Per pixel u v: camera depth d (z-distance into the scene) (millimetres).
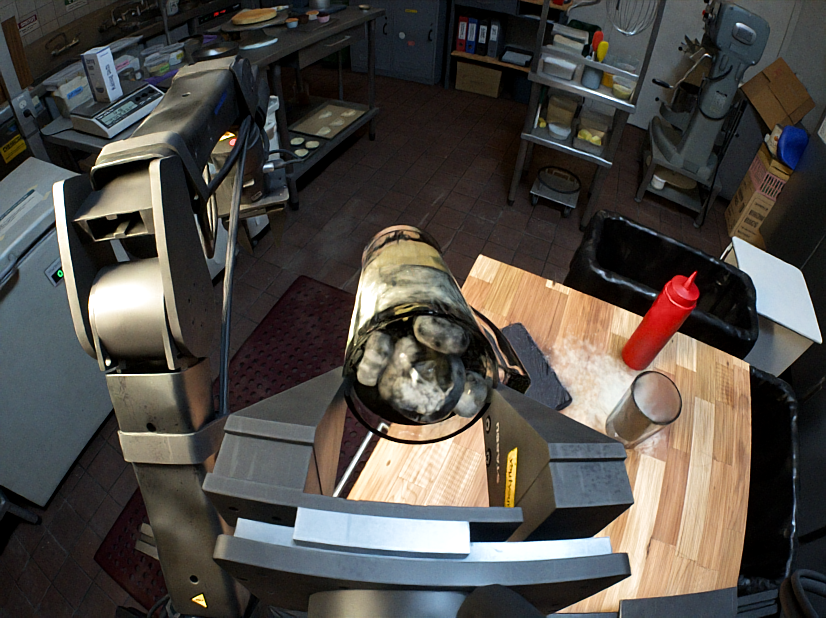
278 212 524
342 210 2240
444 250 2070
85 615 912
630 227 1040
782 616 770
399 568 81
